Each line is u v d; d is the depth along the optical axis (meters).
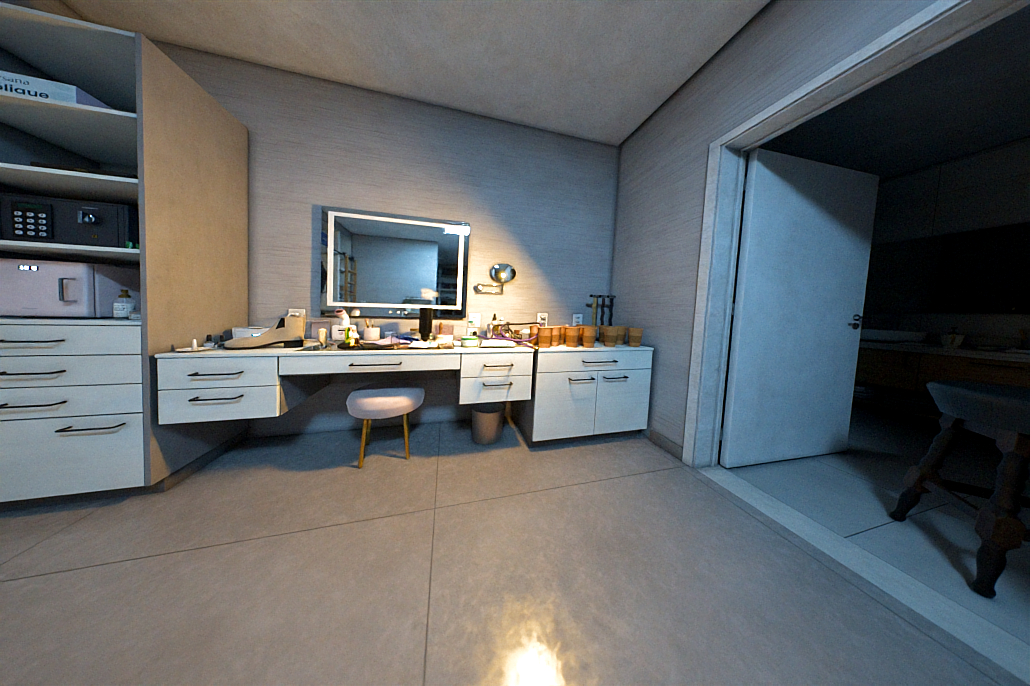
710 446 1.259
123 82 1.033
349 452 1.293
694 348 1.254
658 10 1.035
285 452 1.277
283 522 0.867
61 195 1.003
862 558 0.797
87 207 0.934
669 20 1.069
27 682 0.491
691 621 0.619
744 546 0.826
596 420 1.415
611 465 1.246
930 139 1.720
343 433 1.483
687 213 1.332
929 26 0.670
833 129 1.655
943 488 0.838
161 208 0.931
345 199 1.454
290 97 1.359
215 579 0.683
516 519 0.907
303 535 0.820
